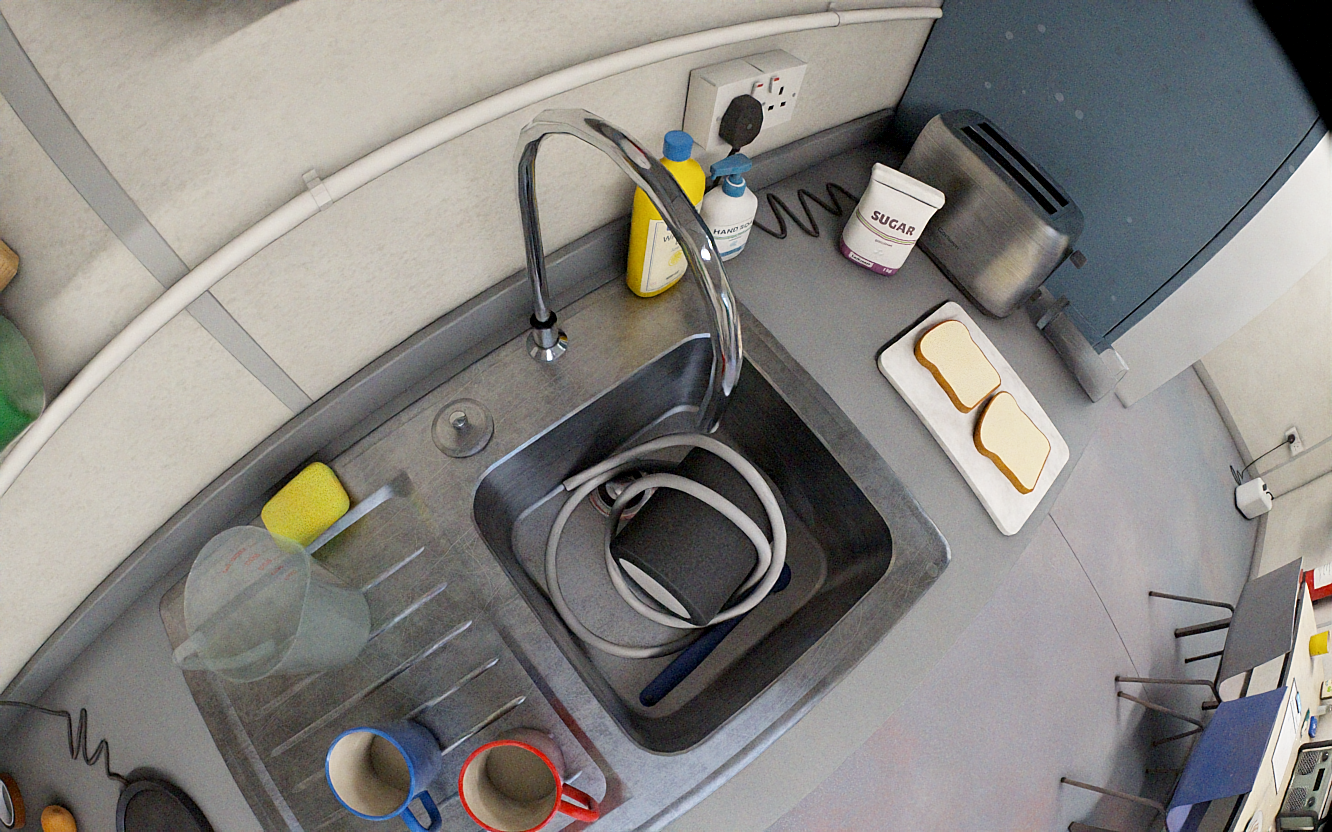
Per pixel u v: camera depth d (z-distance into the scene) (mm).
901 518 532
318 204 318
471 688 485
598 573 667
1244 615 779
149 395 351
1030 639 1324
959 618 497
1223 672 774
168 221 258
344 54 251
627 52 367
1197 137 274
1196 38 175
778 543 552
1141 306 517
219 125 233
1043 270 506
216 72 202
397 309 496
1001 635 1334
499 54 322
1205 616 1283
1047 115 483
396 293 477
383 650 495
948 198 563
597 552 676
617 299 618
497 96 343
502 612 503
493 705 480
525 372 586
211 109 220
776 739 461
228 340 375
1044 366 605
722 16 390
